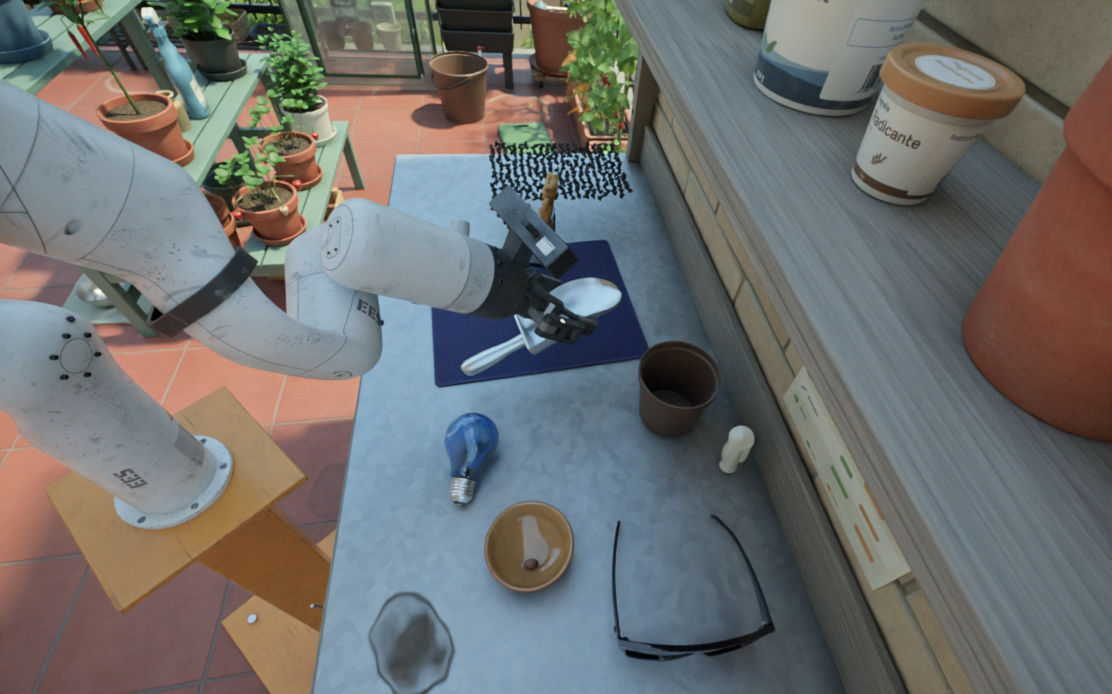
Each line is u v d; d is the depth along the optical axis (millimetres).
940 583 145
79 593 1200
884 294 209
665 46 359
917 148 228
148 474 567
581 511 569
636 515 572
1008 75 222
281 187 1576
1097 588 139
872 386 177
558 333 539
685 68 337
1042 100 287
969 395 179
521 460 602
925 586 150
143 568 590
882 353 188
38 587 1199
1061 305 150
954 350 192
